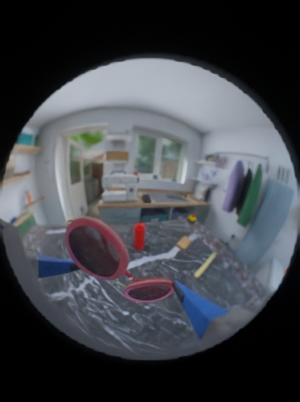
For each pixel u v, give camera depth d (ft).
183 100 1.343
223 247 1.521
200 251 1.481
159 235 1.926
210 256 1.324
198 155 4.424
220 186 3.475
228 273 0.859
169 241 1.762
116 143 3.042
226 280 0.749
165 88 0.886
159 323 0.377
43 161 1.704
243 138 1.362
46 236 1.026
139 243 1.393
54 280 0.432
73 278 0.652
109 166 3.468
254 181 0.964
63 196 3.404
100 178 13.826
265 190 1.078
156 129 3.217
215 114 1.416
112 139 2.670
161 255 1.407
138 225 1.310
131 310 0.522
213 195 4.008
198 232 2.122
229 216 3.051
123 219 2.926
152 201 3.204
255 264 1.200
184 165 4.771
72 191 4.271
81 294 0.505
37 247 0.646
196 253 1.439
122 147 3.225
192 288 0.797
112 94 1.043
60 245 1.046
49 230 1.225
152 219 3.477
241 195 1.683
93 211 7.614
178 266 1.190
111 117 2.242
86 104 1.092
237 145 1.845
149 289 0.200
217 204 3.780
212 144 3.249
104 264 0.166
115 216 2.780
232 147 2.154
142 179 4.173
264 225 1.149
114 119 2.353
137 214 3.003
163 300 0.676
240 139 1.538
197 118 2.255
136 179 2.772
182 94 1.027
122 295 0.692
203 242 1.734
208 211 4.336
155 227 2.205
